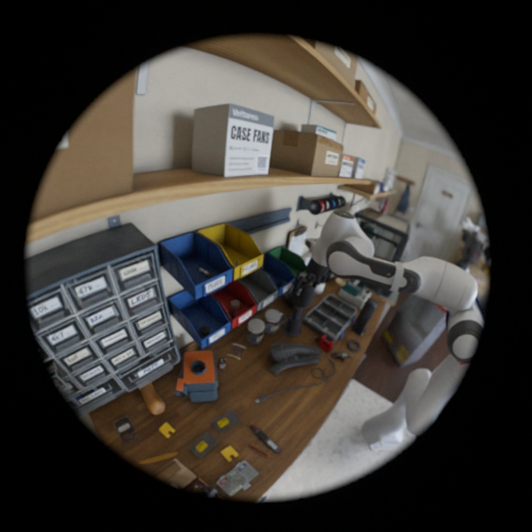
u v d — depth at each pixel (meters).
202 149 0.347
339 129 0.912
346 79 0.436
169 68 0.287
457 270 0.349
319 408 0.606
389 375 1.615
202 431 0.507
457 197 2.241
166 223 0.481
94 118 0.140
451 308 0.369
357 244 0.508
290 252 0.913
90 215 0.181
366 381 1.575
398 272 0.408
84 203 0.177
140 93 0.278
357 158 0.796
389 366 1.706
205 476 0.385
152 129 0.343
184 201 0.493
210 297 0.604
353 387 0.863
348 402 0.794
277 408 0.603
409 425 0.413
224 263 0.493
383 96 1.220
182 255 0.546
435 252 2.803
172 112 0.353
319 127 0.539
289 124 0.636
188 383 0.523
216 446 0.472
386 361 1.761
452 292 0.345
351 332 0.929
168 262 0.474
